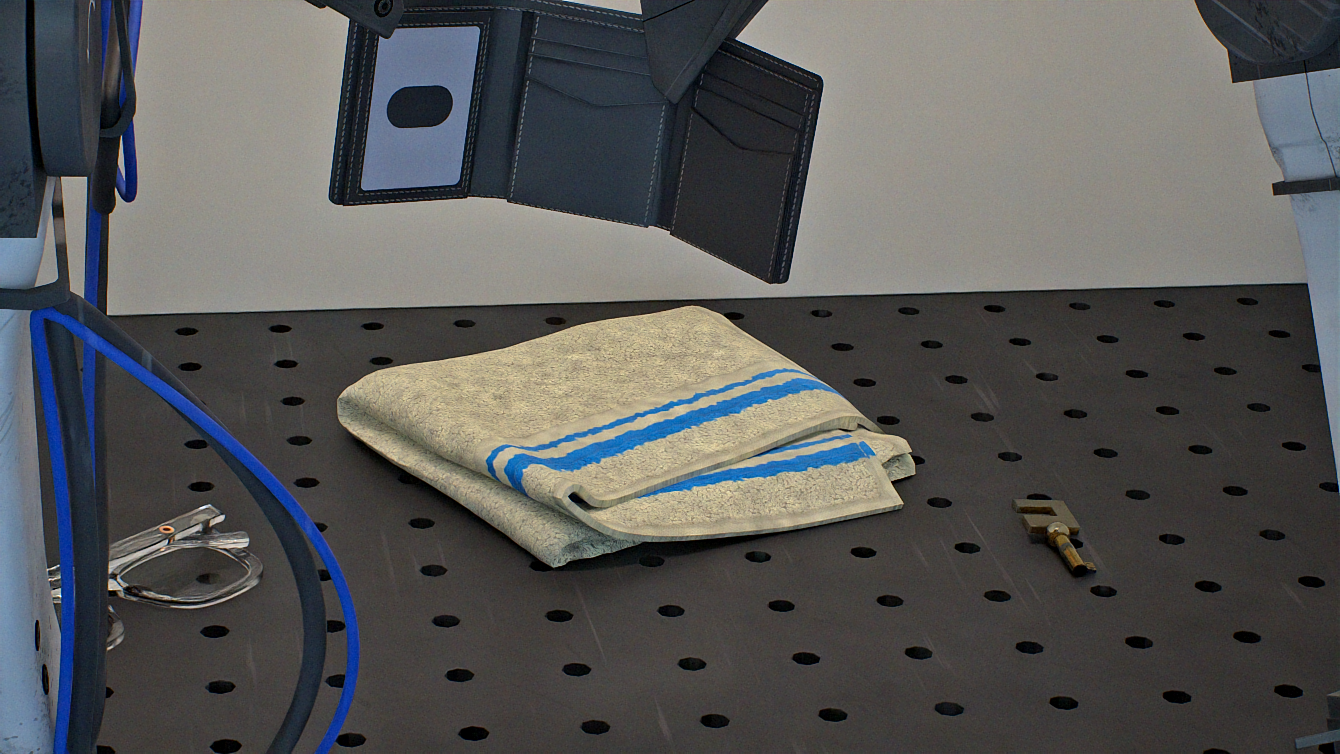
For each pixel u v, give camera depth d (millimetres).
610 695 1290
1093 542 1451
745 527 1435
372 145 1164
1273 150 944
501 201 1688
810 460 1481
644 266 1717
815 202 1721
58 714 807
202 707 1267
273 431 1535
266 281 1681
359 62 1147
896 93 1705
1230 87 1740
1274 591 1409
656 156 1186
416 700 1280
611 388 1530
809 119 1137
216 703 1271
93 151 746
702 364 1565
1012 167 1734
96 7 754
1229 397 1626
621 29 1173
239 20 1624
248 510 1447
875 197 1726
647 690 1296
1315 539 1463
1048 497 1499
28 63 713
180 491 1464
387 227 1682
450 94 1176
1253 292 1778
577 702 1283
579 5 1174
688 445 1477
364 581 1382
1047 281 1765
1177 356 1679
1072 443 1561
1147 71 1727
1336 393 949
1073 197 1748
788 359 1597
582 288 1716
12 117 713
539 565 1411
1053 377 1649
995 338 1694
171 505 1449
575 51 1177
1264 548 1452
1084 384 1636
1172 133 1744
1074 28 1709
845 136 1709
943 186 1731
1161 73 1729
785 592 1388
